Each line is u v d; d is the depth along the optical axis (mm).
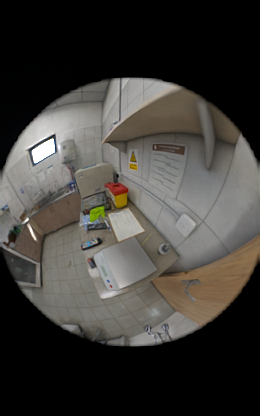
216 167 96
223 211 119
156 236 533
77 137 744
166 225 469
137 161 488
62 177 1185
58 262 780
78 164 1261
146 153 378
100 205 790
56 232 1335
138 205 741
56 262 757
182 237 359
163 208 450
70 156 826
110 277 277
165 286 419
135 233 551
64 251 1028
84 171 685
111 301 499
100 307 360
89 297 469
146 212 652
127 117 95
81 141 884
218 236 144
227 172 63
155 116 74
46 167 693
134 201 790
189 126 62
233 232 73
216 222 155
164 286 439
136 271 292
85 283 669
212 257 158
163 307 359
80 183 747
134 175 610
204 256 209
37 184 695
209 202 176
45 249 842
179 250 396
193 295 112
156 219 553
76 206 1406
